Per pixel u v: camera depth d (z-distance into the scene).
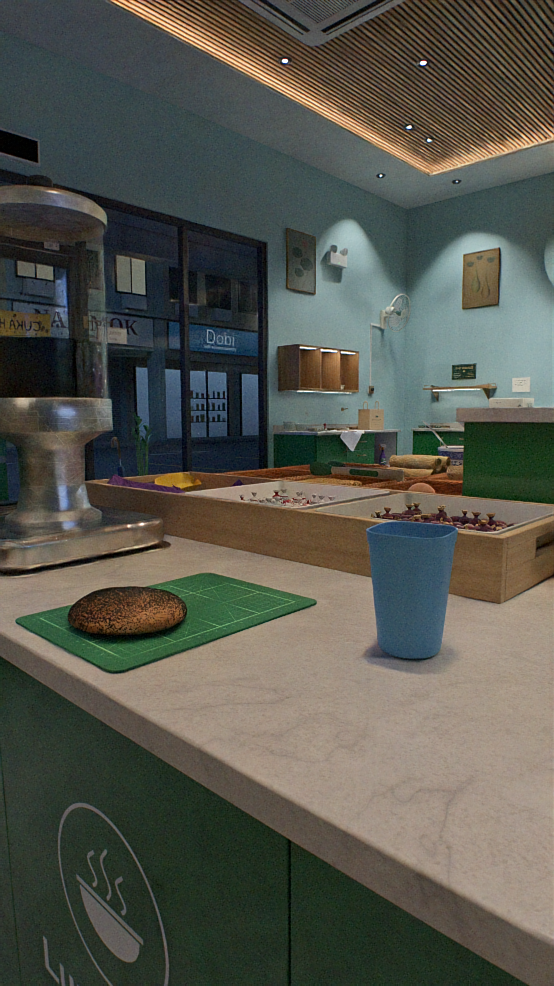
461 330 6.899
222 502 0.882
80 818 0.484
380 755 0.340
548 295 6.212
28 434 0.783
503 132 5.371
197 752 0.352
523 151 5.587
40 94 3.968
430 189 6.566
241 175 5.297
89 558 0.799
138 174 4.557
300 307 5.991
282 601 0.617
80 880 0.495
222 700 0.408
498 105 4.914
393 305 7.165
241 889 0.349
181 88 4.489
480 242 6.646
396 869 0.261
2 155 3.790
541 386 6.351
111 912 0.463
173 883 0.399
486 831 0.275
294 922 0.321
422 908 0.253
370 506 0.885
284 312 5.832
